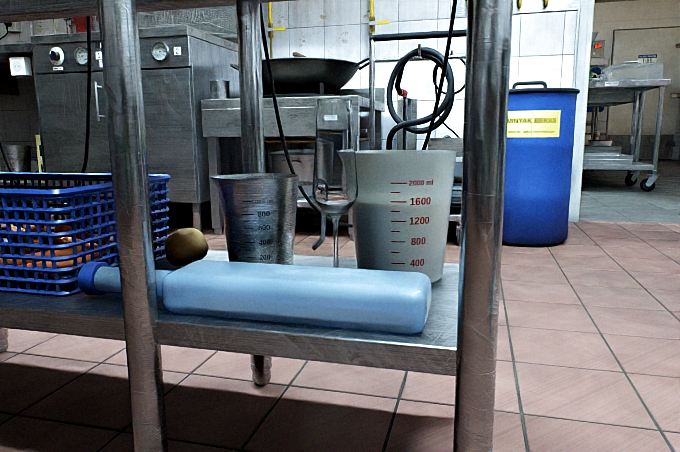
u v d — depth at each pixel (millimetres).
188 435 783
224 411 850
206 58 2312
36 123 3335
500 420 816
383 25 2688
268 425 808
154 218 850
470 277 473
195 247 821
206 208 3127
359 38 2730
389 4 2663
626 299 1401
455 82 2645
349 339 534
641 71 8146
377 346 526
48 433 791
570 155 2032
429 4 2614
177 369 1004
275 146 2949
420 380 951
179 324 583
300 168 2356
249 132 851
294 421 818
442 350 510
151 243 576
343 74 2293
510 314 1292
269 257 770
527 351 1073
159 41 2199
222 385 938
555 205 2019
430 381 947
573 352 1066
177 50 2184
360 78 2765
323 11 2755
